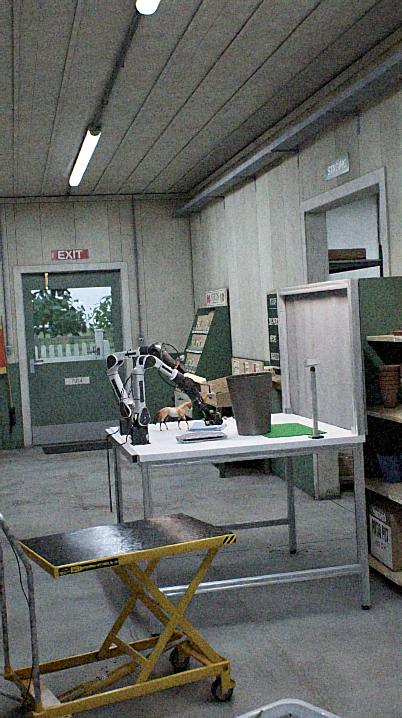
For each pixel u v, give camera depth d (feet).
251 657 12.326
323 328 15.497
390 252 17.238
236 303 29.370
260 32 16.087
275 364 24.896
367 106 17.877
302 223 22.137
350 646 12.527
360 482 13.945
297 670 11.791
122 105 20.943
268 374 14.540
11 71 17.664
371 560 15.585
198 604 14.730
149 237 35.716
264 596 14.956
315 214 22.024
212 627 13.602
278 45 16.928
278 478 25.566
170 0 14.220
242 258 28.246
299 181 22.301
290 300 17.133
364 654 12.209
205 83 19.236
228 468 27.709
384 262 17.433
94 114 21.689
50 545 10.805
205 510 21.868
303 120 19.654
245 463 28.466
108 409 35.948
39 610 14.877
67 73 17.885
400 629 13.078
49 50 16.453
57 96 19.790
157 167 29.725
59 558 10.179
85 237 35.193
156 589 10.593
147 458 13.130
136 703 11.049
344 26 16.011
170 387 36.077
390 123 16.871
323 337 15.524
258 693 11.143
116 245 35.454
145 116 22.202
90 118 22.088
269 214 25.032
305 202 21.815
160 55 17.148
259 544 18.353
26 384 34.849
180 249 35.990
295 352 17.079
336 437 13.778
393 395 15.293
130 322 35.617
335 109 18.074
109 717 10.699
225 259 30.484
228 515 21.180
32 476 28.244
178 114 22.013
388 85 16.357
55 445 35.249
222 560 17.304
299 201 22.401
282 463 25.323
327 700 10.833
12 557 18.411
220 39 16.364
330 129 19.970
